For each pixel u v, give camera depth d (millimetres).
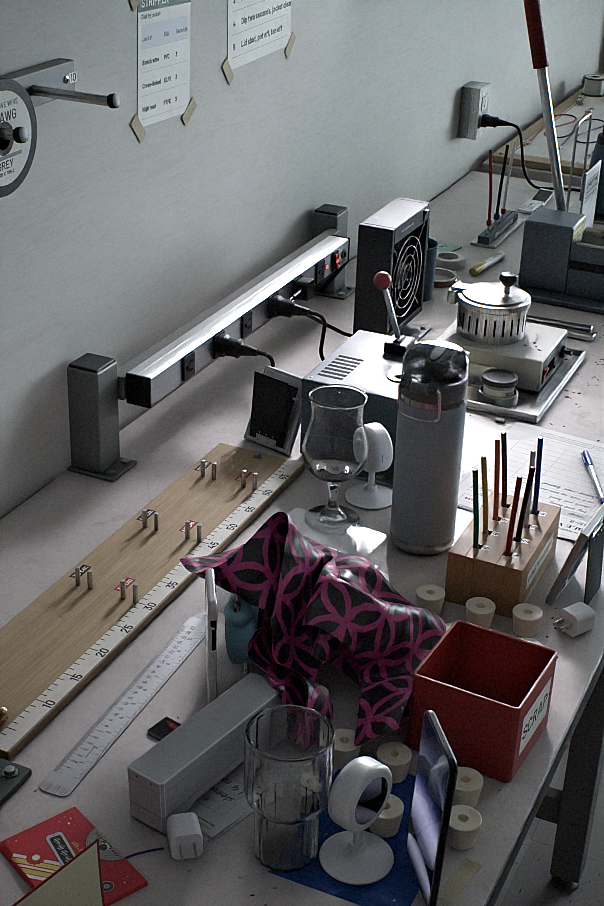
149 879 1190
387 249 2132
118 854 1209
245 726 1295
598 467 1907
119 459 1873
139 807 1240
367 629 1374
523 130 3613
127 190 1850
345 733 1335
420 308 2329
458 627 1404
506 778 1313
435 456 1613
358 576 1536
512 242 2781
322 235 2375
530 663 1379
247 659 1436
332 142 2458
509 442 1967
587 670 1485
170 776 1218
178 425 1984
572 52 3911
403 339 1946
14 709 1373
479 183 3155
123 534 1683
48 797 1278
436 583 1631
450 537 1682
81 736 1358
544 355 2109
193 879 1192
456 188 3112
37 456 1790
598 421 2044
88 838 1225
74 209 1742
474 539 1574
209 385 2111
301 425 1889
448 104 3003
